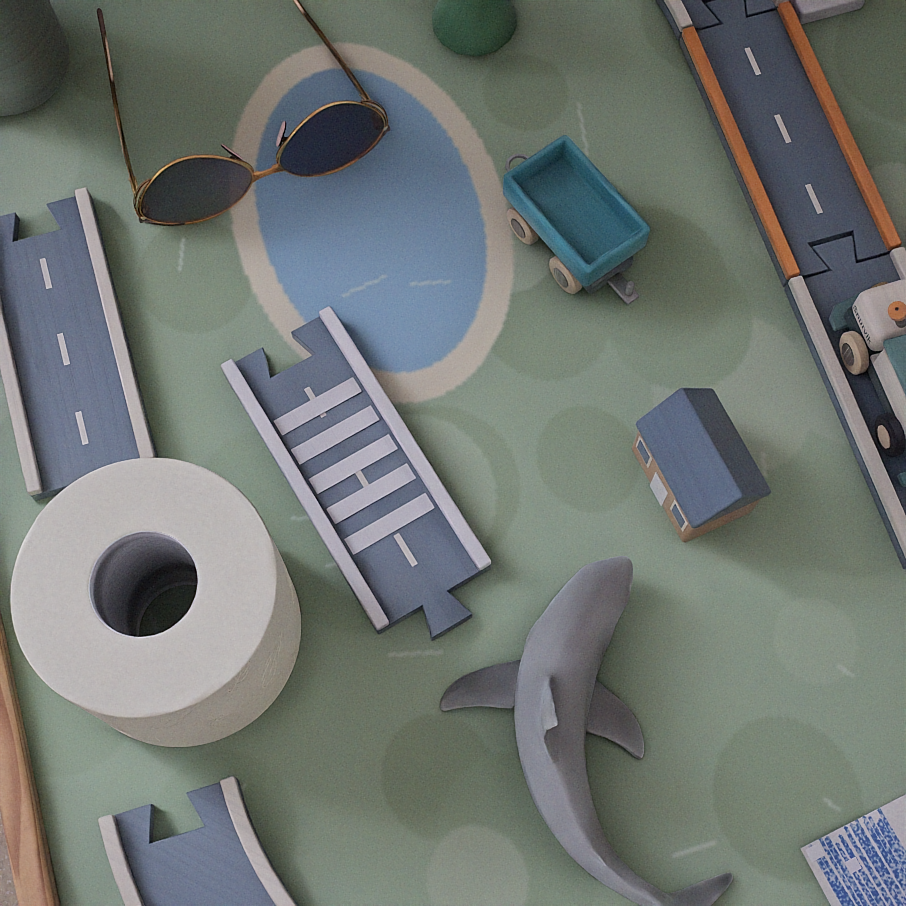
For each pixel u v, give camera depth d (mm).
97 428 690
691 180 744
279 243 732
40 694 654
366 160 749
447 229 735
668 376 707
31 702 653
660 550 677
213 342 713
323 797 638
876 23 777
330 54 771
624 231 704
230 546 579
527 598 669
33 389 697
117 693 559
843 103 760
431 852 630
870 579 672
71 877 627
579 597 637
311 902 623
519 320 717
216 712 590
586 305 720
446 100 761
